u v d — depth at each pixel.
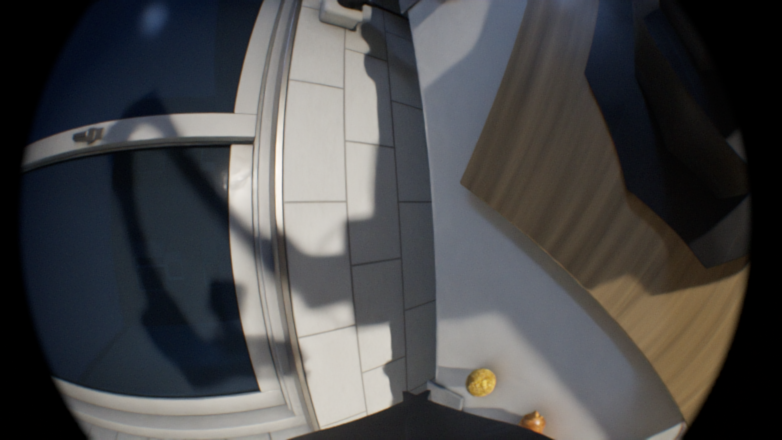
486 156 0.197
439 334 0.275
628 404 0.076
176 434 0.198
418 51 0.278
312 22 0.341
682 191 0.058
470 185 0.215
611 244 0.111
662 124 0.059
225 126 0.338
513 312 0.194
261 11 0.352
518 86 0.160
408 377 0.431
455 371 0.250
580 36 0.101
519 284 0.191
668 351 0.056
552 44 0.124
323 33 0.354
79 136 0.138
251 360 0.370
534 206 0.163
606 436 0.079
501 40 0.177
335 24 0.365
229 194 0.373
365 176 0.397
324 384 0.333
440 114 0.260
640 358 0.083
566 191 0.140
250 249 0.392
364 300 0.385
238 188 0.383
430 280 0.470
